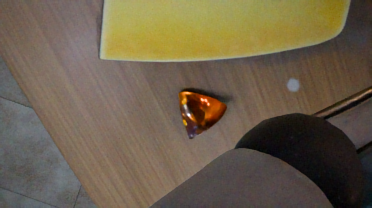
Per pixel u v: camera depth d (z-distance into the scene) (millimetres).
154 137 287
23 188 1475
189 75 266
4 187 1477
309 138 68
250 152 67
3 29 255
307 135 68
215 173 64
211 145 289
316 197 61
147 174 301
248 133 75
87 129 286
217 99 273
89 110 279
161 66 264
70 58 263
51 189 1472
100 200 314
